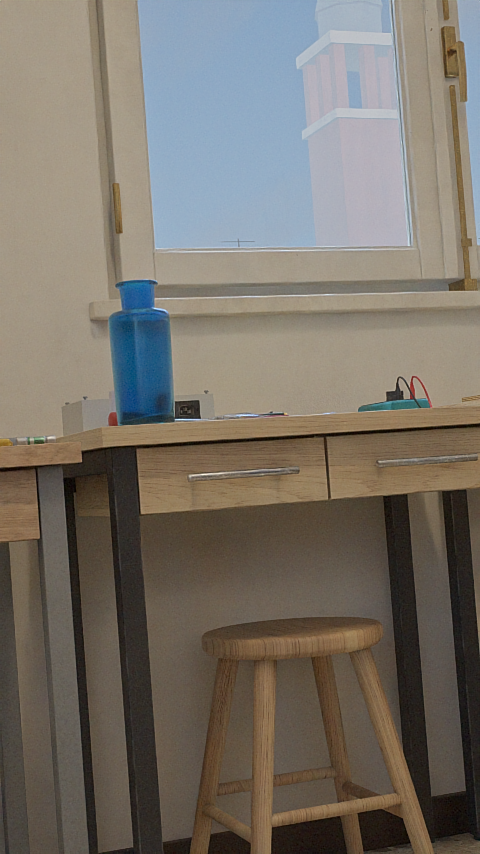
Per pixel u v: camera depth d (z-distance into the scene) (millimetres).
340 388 2533
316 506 2502
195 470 1952
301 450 2011
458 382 2620
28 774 2291
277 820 2024
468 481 2104
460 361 2624
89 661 2338
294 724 2461
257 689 2063
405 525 2490
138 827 1891
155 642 2381
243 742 2425
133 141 2453
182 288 2518
